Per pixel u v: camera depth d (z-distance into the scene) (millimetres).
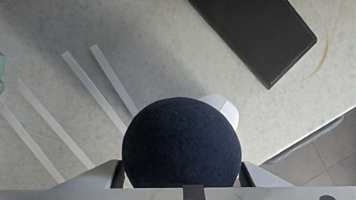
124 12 315
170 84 337
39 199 98
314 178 1342
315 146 1312
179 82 339
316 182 1348
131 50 323
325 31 358
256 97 359
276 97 363
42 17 302
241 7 326
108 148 339
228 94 352
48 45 308
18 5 296
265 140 371
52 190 103
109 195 105
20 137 319
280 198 119
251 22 331
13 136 318
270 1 330
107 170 155
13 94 311
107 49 319
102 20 313
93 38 314
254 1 327
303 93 368
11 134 318
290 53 346
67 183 138
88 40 314
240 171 186
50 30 306
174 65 334
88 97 324
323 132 503
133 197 106
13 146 320
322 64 366
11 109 313
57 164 332
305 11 349
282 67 347
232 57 344
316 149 1316
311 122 378
